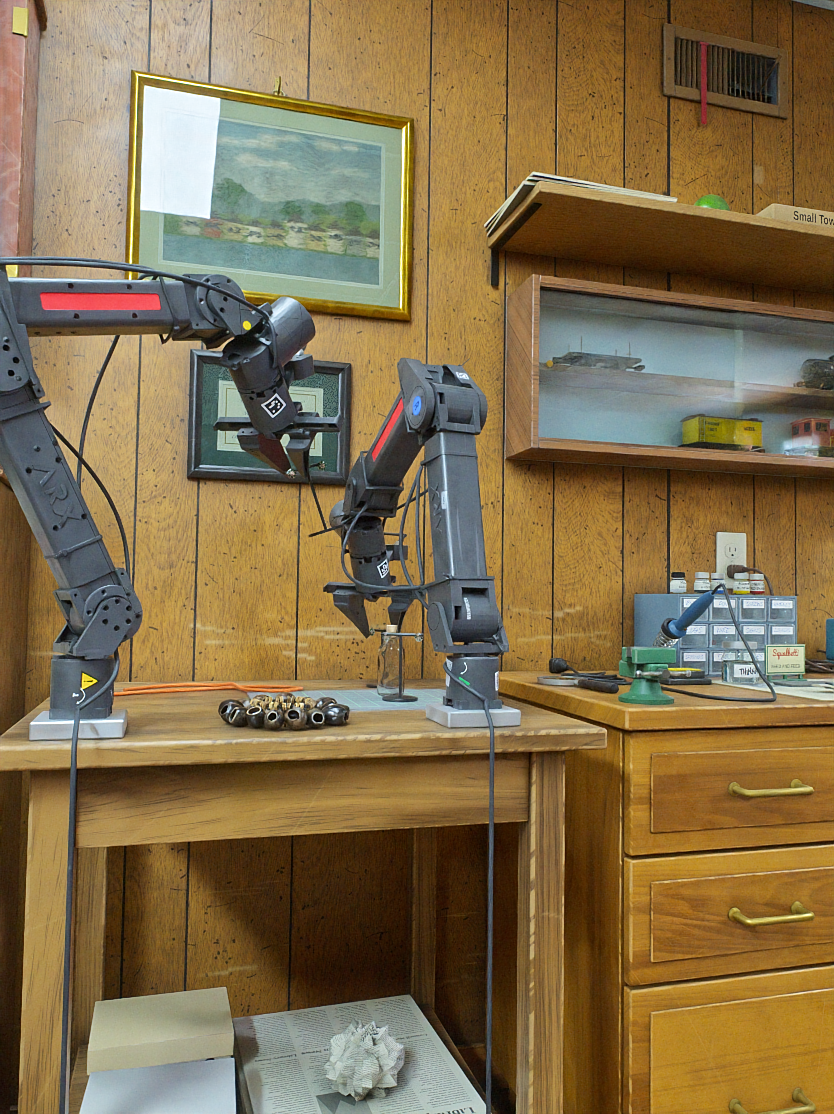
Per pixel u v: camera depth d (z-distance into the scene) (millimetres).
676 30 1744
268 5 1524
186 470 1452
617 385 1623
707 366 1728
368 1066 1059
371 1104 1059
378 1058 1079
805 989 1126
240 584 1469
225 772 880
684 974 1078
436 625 984
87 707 842
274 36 1524
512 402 1576
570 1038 1201
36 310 828
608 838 1112
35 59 1375
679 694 1225
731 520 1742
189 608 1444
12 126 1278
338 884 1494
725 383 1624
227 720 936
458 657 966
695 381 1606
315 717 933
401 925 1521
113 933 1391
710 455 1583
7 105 1278
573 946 1199
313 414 1062
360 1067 1059
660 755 1078
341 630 1513
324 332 1527
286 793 897
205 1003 1190
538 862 962
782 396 1690
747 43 1790
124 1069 1030
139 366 1440
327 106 1526
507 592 1602
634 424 1677
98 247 1428
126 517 1422
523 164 1648
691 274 1726
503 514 1609
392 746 886
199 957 1425
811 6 1851
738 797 1107
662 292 1570
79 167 1425
